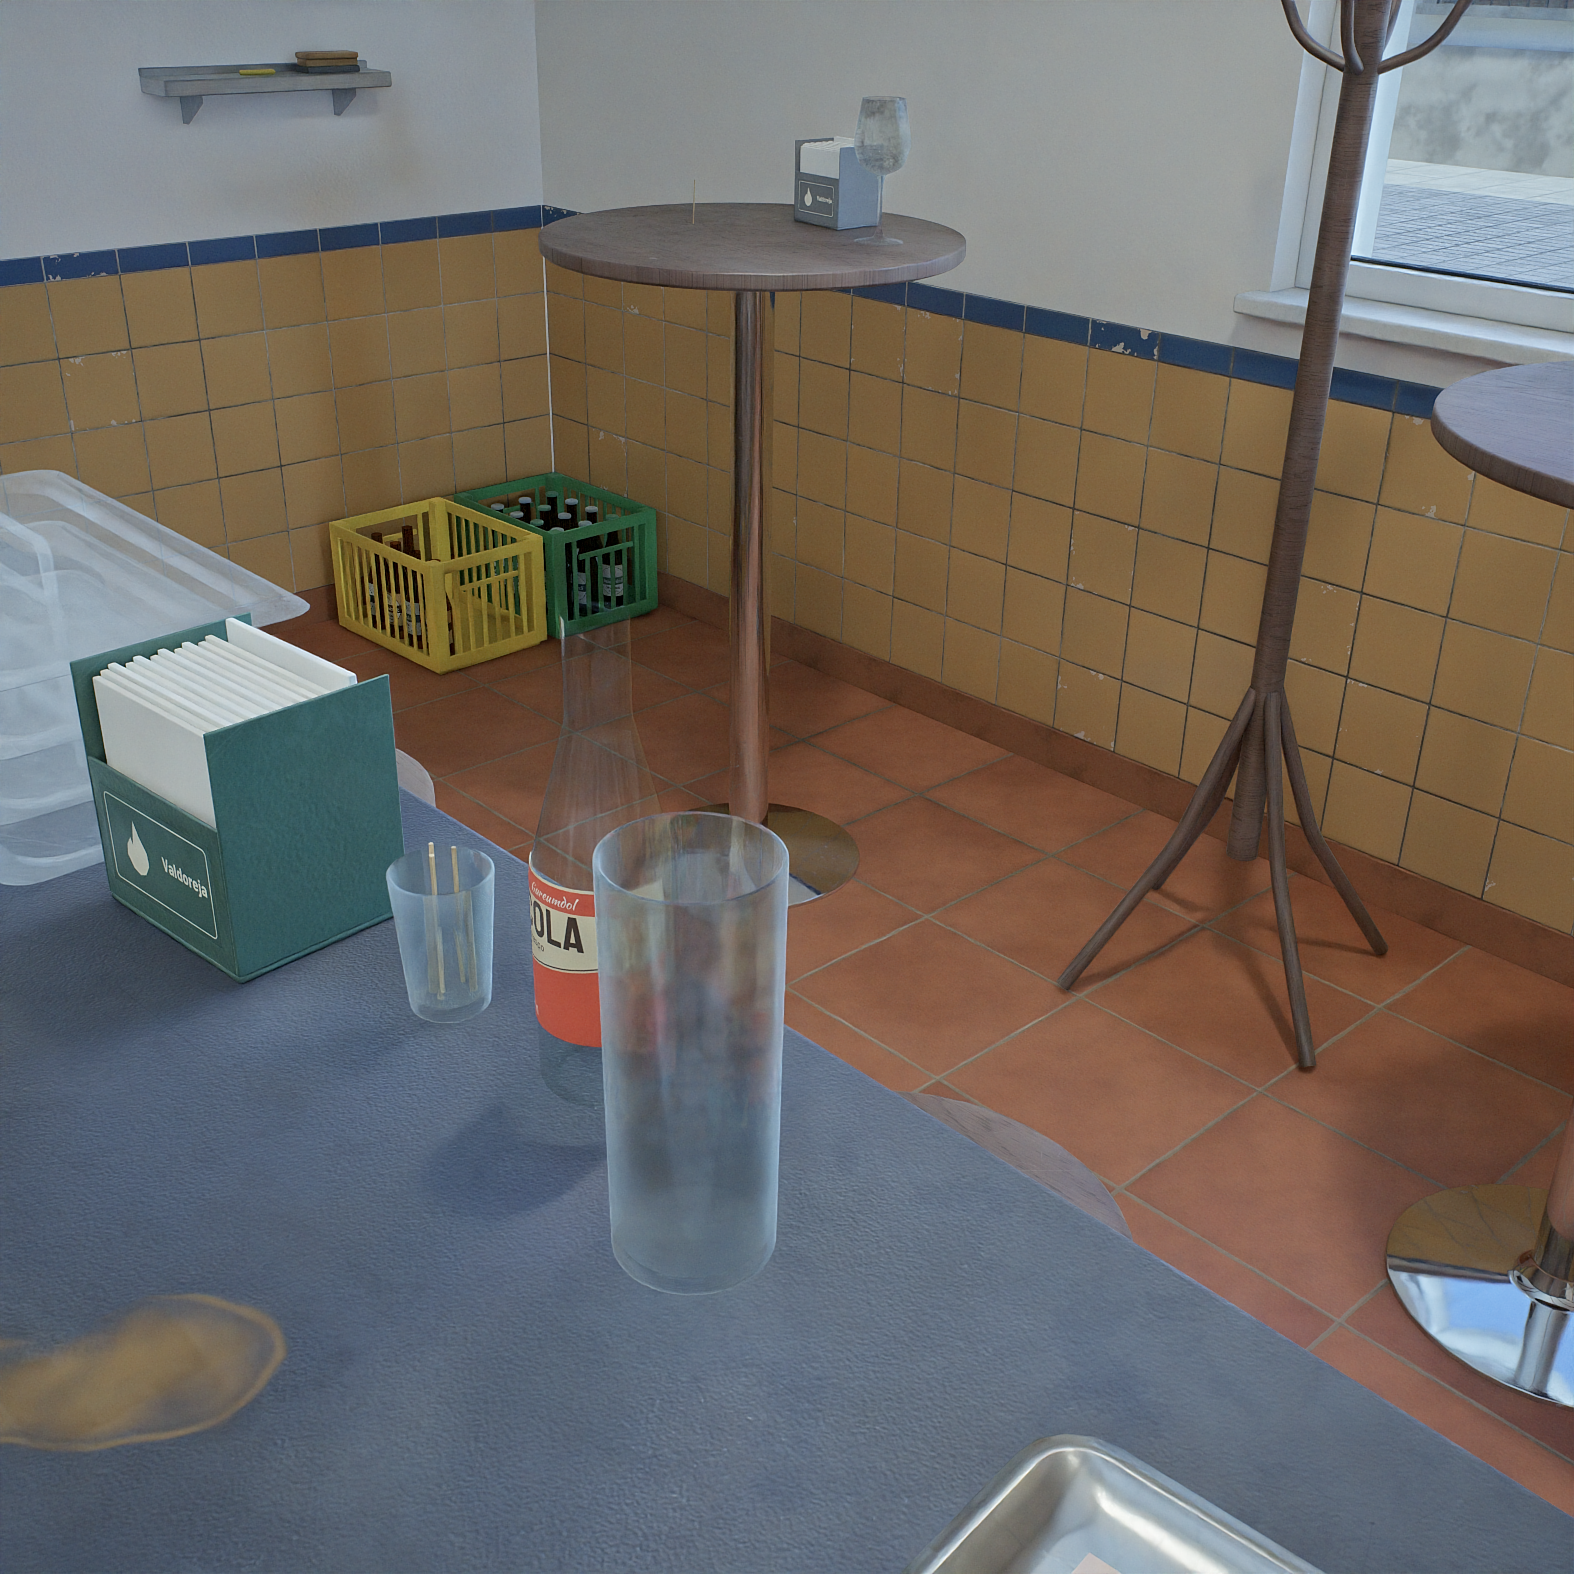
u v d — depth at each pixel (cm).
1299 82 273.2
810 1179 65.7
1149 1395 56.5
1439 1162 242.8
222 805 73.1
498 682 386.9
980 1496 51.0
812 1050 73.1
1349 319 271.9
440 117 395.8
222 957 77.0
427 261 405.1
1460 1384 206.2
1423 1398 204.2
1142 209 300.2
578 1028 67.3
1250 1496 53.0
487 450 433.7
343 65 368.3
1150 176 297.2
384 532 421.5
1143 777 335.3
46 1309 59.1
